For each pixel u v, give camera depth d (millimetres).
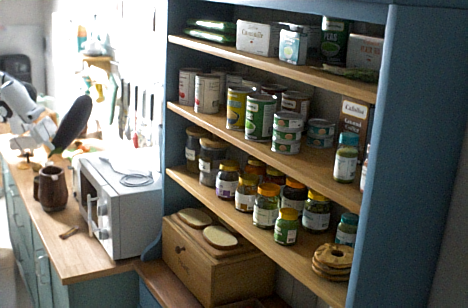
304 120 1370
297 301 1591
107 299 1874
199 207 1882
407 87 894
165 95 1677
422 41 879
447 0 882
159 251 1850
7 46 4440
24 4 4416
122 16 2692
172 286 1694
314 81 1037
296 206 1408
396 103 891
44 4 4397
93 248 1954
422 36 875
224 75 1662
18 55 4366
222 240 1586
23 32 4474
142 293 1817
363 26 1219
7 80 2160
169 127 1719
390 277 1044
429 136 968
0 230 3768
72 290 1790
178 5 1603
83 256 1893
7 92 2007
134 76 2621
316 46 1298
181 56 1663
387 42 855
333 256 1127
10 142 2765
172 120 1717
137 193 1820
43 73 4677
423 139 961
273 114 1308
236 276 1568
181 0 1603
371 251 983
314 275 1154
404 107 906
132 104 2694
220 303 1569
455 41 926
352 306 1010
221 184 1508
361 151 1174
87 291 1821
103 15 2985
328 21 1190
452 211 1089
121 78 2611
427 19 869
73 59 3416
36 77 4655
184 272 1684
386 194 953
